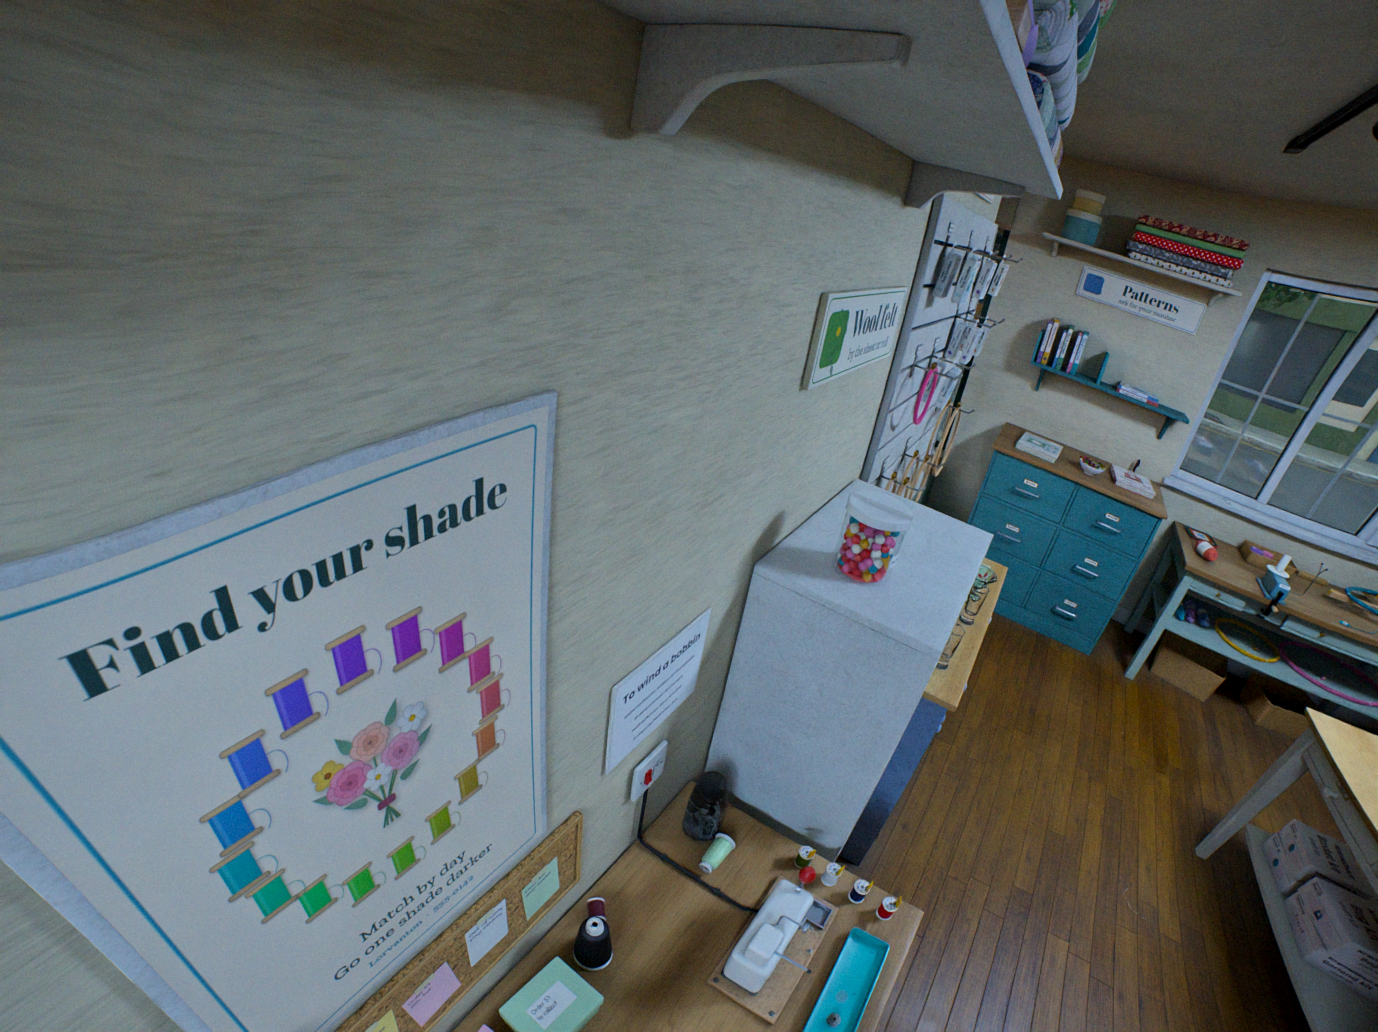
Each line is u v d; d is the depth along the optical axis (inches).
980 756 99.95
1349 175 77.99
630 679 33.08
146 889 12.61
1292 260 100.75
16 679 9.25
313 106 10.13
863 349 44.30
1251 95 58.01
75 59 7.55
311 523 13.77
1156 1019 62.94
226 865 14.39
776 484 41.07
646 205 19.89
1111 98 69.62
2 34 7.08
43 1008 12.05
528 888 31.83
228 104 9.01
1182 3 43.73
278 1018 18.13
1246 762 104.41
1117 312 121.86
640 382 23.90
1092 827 88.12
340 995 20.71
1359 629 97.14
